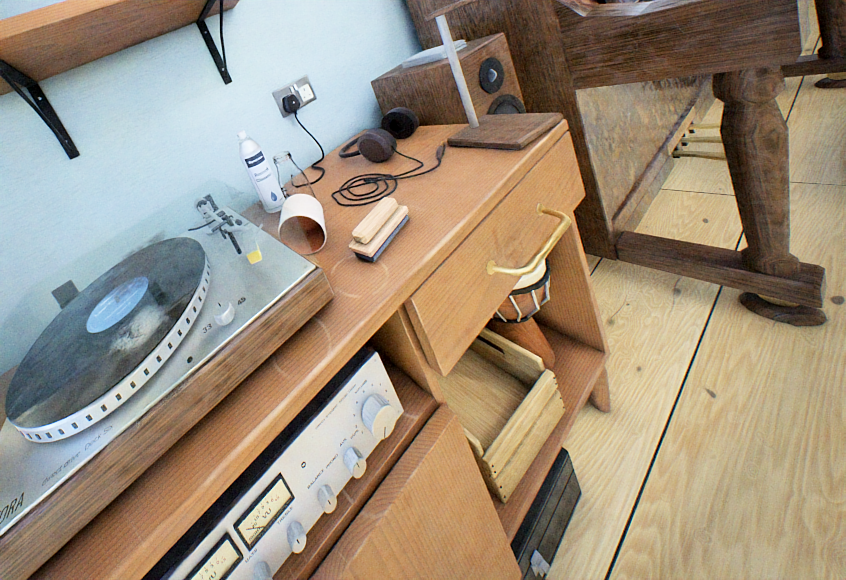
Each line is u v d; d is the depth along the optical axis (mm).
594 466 555
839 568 395
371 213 407
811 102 1032
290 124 820
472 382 615
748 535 440
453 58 520
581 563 477
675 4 551
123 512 247
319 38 859
